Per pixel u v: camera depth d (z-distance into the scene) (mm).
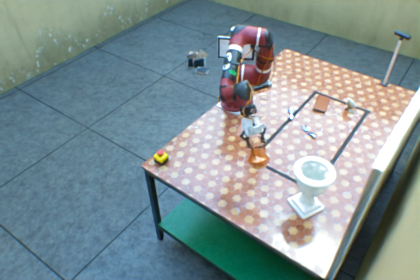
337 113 2740
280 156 2410
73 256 2824
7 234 2968
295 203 2088
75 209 3149
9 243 2908
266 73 2404
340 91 2948
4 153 3652
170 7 6235
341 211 2086
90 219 3074
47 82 4575
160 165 2352
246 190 2200
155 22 5813
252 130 1936
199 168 2332
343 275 2707
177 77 4653
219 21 5836
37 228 3010
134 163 3549
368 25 5092
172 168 2332
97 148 3703
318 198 2154
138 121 4014
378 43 5151
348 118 2697
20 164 3541
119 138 3812
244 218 2052
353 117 2706
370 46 5234
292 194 2177
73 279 2688
